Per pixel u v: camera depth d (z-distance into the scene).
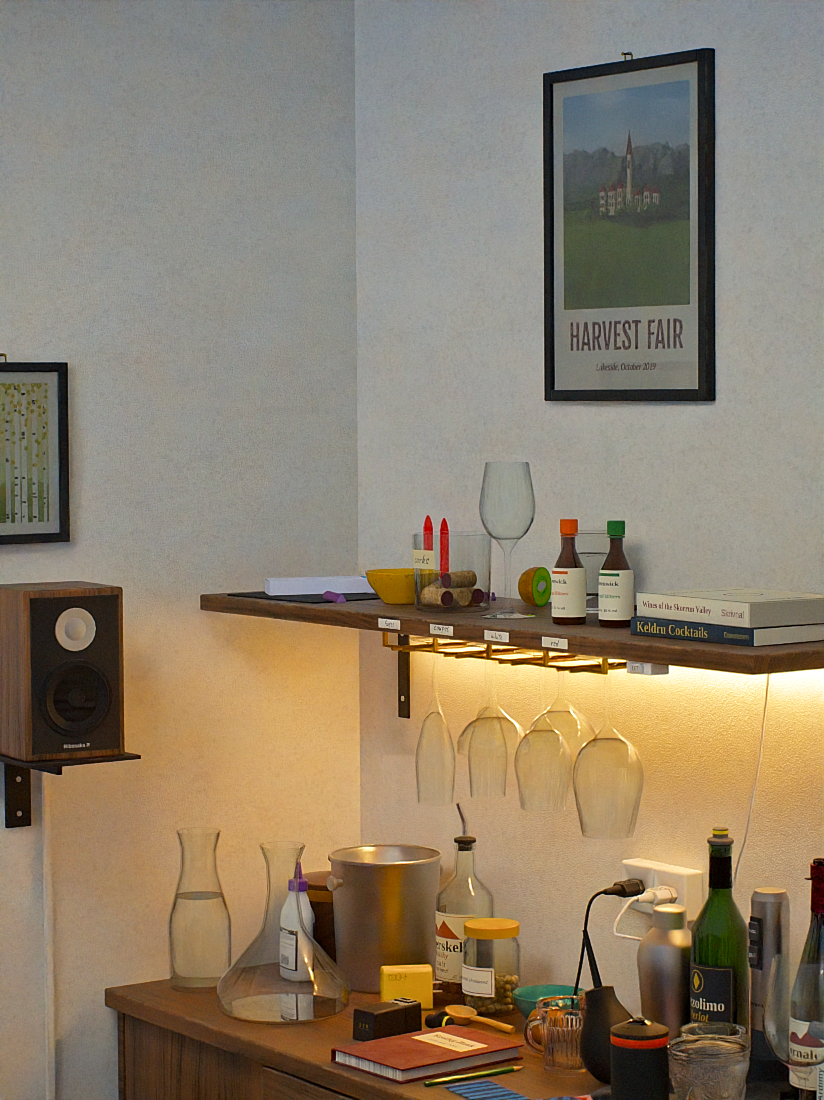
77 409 3.935
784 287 3.439
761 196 3.466
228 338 4.081
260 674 4.139
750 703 3.519
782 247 3.439
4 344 3.862
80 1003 3.979
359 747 4.254
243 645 4.119
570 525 3.448
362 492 4.221
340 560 4.218
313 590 3.965
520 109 3.863
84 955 3.979
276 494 4.143
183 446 4.043
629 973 3.738
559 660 3.477
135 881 4.025
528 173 3.854
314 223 4.163
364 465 4.214
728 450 3.535
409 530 4.123
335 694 4.223
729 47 3.505
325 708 4.213
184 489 4.047
